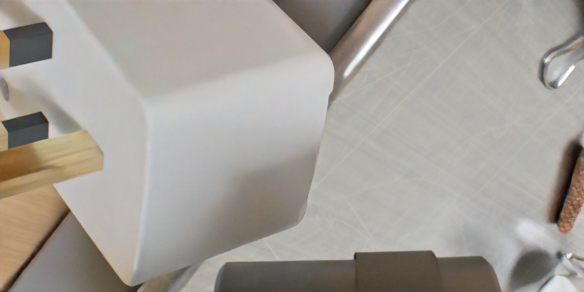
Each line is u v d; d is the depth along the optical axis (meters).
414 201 0.331
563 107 0.365
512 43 0.321
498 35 0.313
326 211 0.302
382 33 0.277
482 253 0.383
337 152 0.290
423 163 0.323
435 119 0.314
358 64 0.277
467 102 0.321
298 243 0.301
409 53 0.288
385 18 0.277
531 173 0.375
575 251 0.441
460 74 0.311
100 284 0.293
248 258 0.288
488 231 0.377
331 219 0.305
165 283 0.275
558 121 0.368
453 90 0.313
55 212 0.318
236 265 0.163
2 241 0.309
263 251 0.291
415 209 0.334
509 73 0.329
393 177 0.316
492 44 0.314
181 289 0.276
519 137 0.355
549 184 0.390
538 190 0.386
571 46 0.344
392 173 0.314
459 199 0.350
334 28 0.290
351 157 0.296
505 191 0.369
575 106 0.371
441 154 0.327
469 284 0.157
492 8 0.304
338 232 0.312
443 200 0.343
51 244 0.308
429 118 0.312
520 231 0.394
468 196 0.353
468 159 0.340
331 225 0.307
